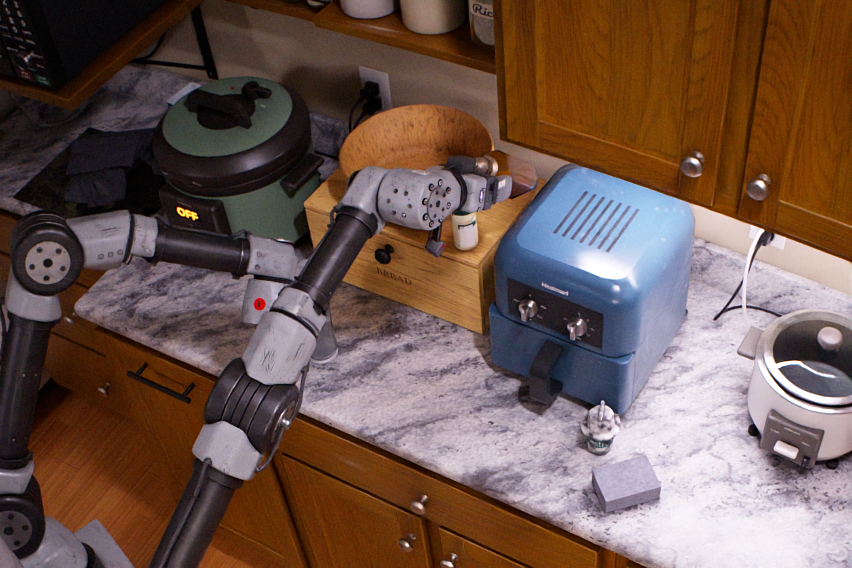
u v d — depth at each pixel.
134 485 3.145
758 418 1.936
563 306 1.837
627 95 1.536
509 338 1.981
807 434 1.848
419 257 2.048
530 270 1.821
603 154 1.642
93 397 3.109
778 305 2.120
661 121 1.543
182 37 2.389
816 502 1.916
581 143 1.646
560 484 1.960
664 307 1.933
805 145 1.446
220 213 2.111
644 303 1.810
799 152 1.461
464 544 2.202
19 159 2.530
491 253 2.011
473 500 2.042
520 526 2.028
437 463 2.001
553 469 1.977
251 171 2.050
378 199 1.607
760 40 1.367
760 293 2.121
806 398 1.811
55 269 1.634
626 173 1.649
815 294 2.047
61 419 3.287
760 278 2.090
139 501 3.116
